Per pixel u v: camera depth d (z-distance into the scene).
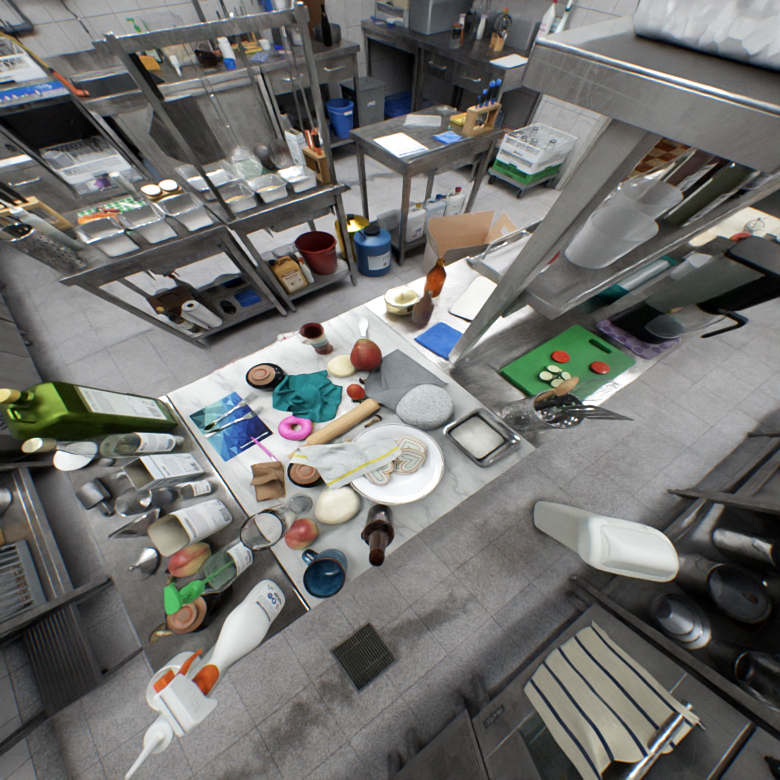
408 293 0.852
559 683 0.846
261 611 0.499
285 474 0.687
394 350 0.848
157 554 0.612
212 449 0.714
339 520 0.602
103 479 0.682
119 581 0.590
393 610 1.244
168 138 0.885
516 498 1.451
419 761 0.932
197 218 1.101
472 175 2.651
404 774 0.921
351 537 0.627
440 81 2.755
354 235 1.858
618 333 0.876
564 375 0.772
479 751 0.865
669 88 0.184
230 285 1.780
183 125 0.876
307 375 0.803
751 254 0.575
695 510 1.255
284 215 1.289
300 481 0.621
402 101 2.916
